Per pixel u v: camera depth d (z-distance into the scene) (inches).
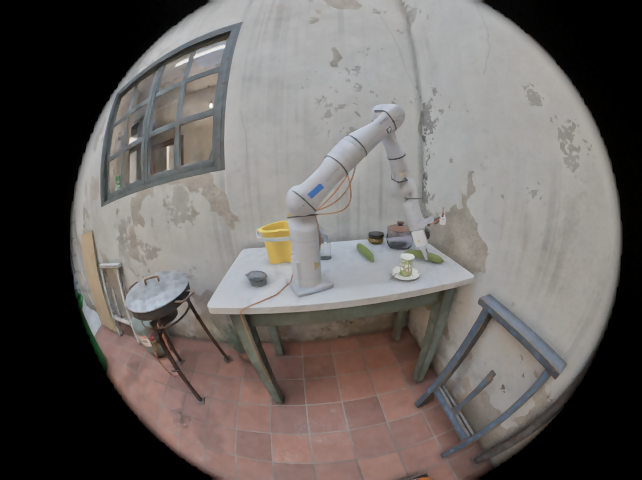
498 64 15.26
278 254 34.84
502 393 19.26
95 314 32.92
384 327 58.42
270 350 50.45
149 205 35.08
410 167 44.71
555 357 11.30
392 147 28.50
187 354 42.07
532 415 10.13
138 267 38.52
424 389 37.12
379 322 57.34
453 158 33.64
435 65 29.73
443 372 29.72
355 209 45.64
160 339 24.58
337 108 37.92
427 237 33.69
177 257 40.85
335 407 34.48
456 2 11.63
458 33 18.57
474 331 26.43
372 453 22.59
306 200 23.26
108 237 32.47
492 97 19.93
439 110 34.01
